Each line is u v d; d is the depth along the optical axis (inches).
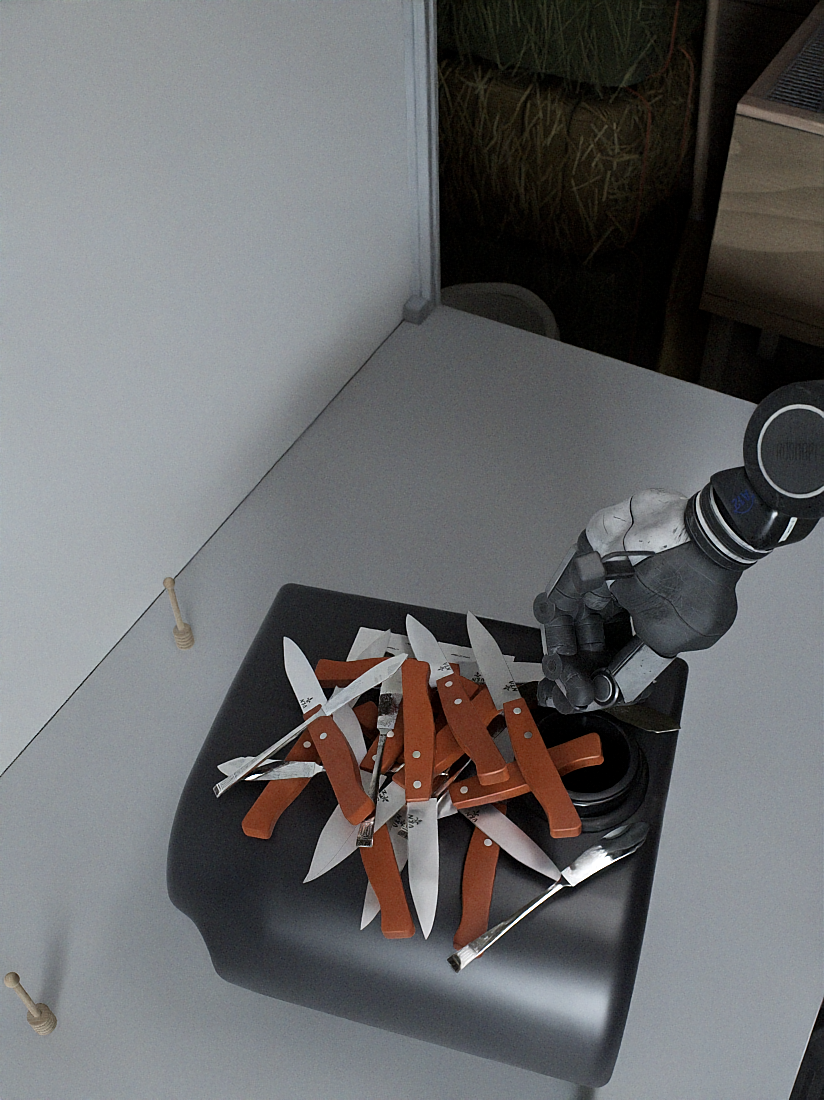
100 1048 38.90
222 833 34.62
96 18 35.95
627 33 77.69
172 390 47.10
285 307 52.65
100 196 39.13
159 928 41.66
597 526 30.67
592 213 88.07
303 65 46.92
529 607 50.80
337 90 49.87
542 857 32.88
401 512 54.79
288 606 40.22
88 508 44.93
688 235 94.13
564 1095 37.45
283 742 35.00
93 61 36.52
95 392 42.74
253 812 34.07
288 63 45.94
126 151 39.46
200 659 49.52
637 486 55.41
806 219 73.20
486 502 55.04
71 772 46.05
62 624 46.14
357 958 33.27
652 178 91.53
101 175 38.80
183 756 46.39
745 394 103.15
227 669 49.13
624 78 80.27
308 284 53.74
